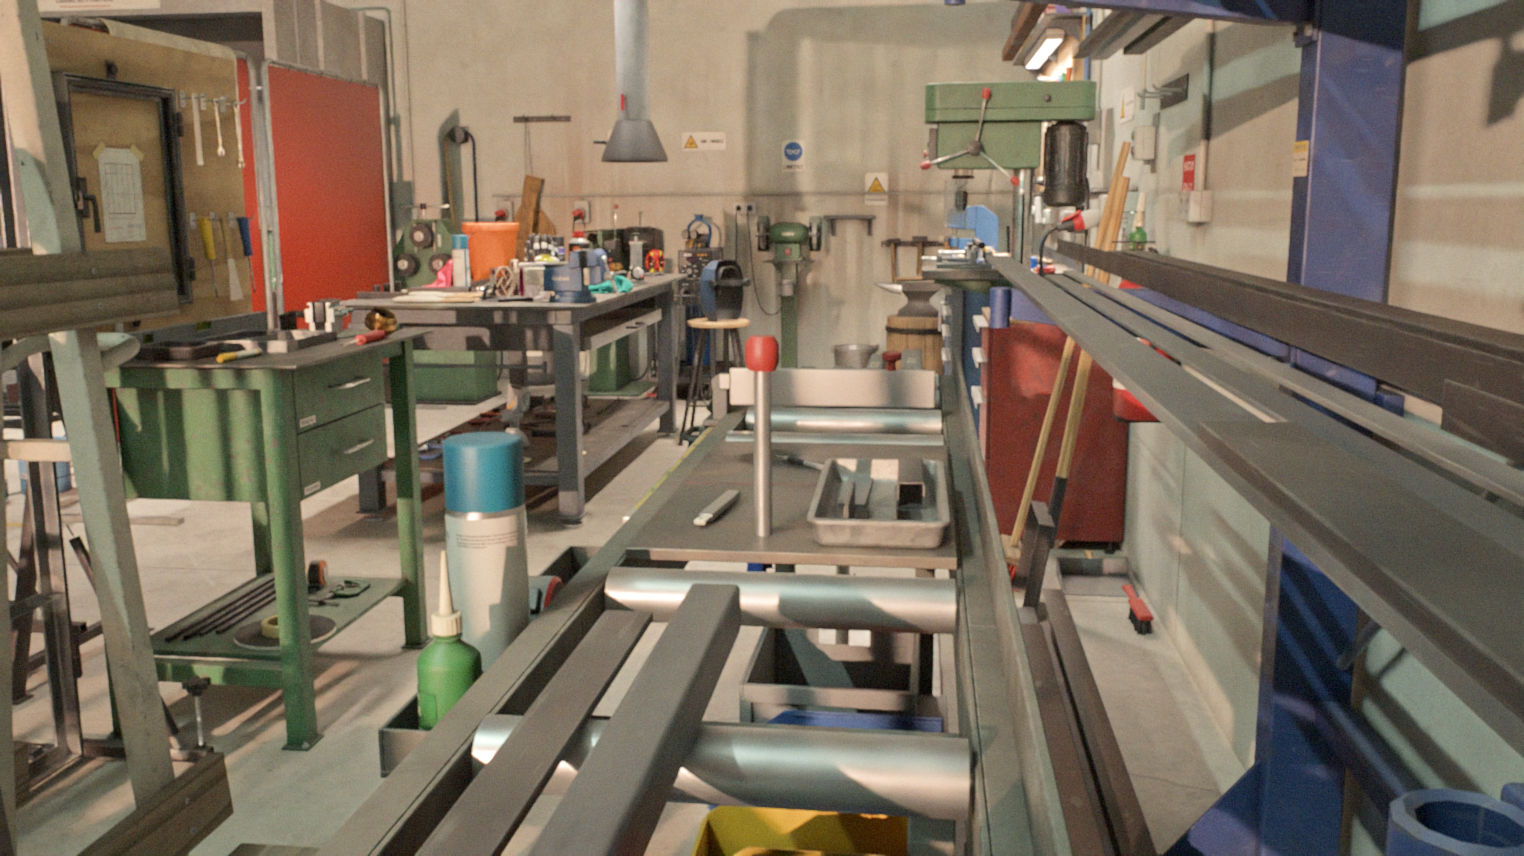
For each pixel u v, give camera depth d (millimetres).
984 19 7854
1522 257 1466
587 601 1092
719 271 6181
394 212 8590
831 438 1799
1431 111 1737
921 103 7993
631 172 8321
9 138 2493
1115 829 1978
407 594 3408
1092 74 5281
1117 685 3131
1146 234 3581
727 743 784
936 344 7661
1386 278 1895
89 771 2688
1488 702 320
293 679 2770
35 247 1552
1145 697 3054
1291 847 1979
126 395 2761
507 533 1022
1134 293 1881
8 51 1513
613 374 7965
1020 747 755
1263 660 1993
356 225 6852
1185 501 3295
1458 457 630
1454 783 1626
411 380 3329
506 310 4576
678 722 723
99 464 1593
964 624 1026
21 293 1442
